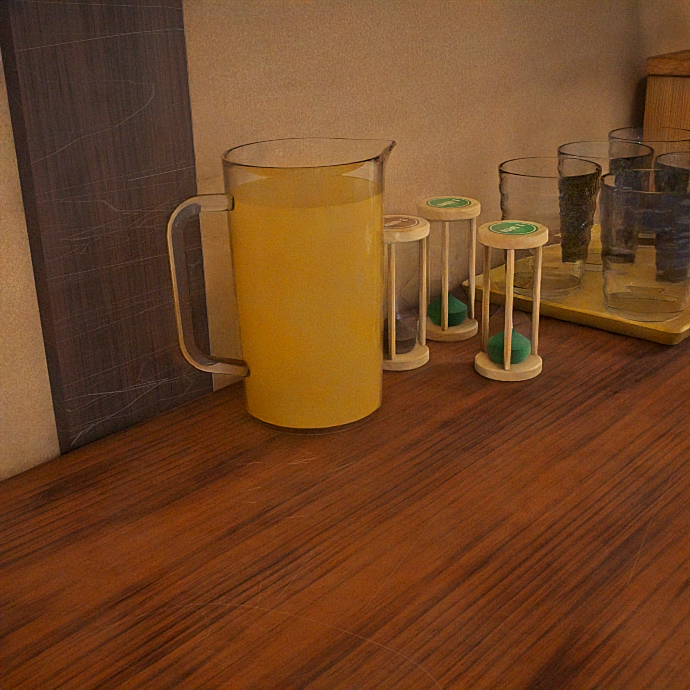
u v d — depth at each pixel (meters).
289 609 0.459
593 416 0.640
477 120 0.874
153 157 0.615
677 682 0.406
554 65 0.948
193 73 0.631
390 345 0.712
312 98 0.715
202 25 0.627
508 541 0.507
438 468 0.581
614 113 1.059
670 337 0.741
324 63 0.716
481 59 0.858
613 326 0.771
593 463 0.581
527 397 0.669
